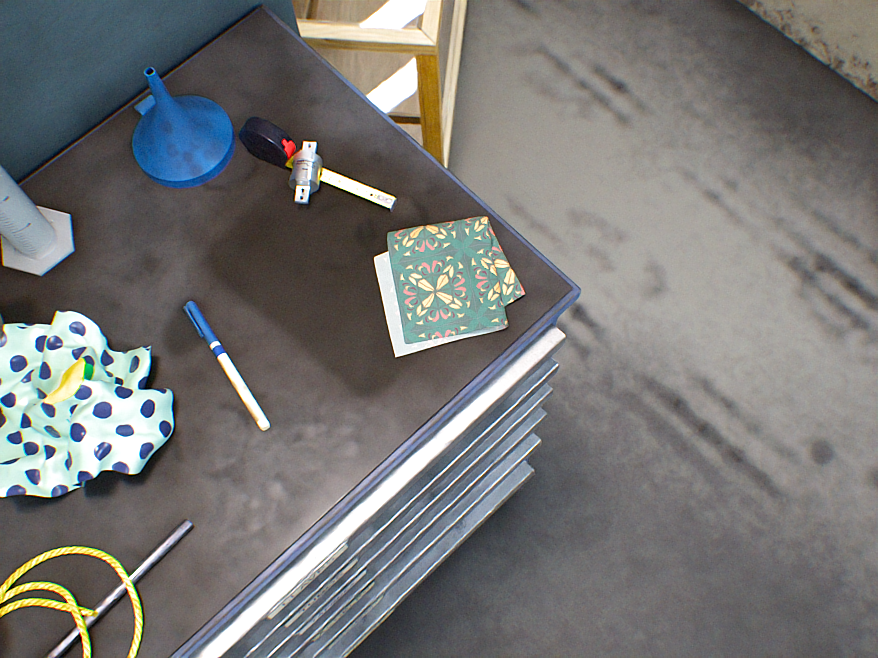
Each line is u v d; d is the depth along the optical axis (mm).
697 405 1803
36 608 823
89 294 931
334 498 850
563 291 916
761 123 2025
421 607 1684
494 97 2070
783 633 1650
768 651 1640
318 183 949
